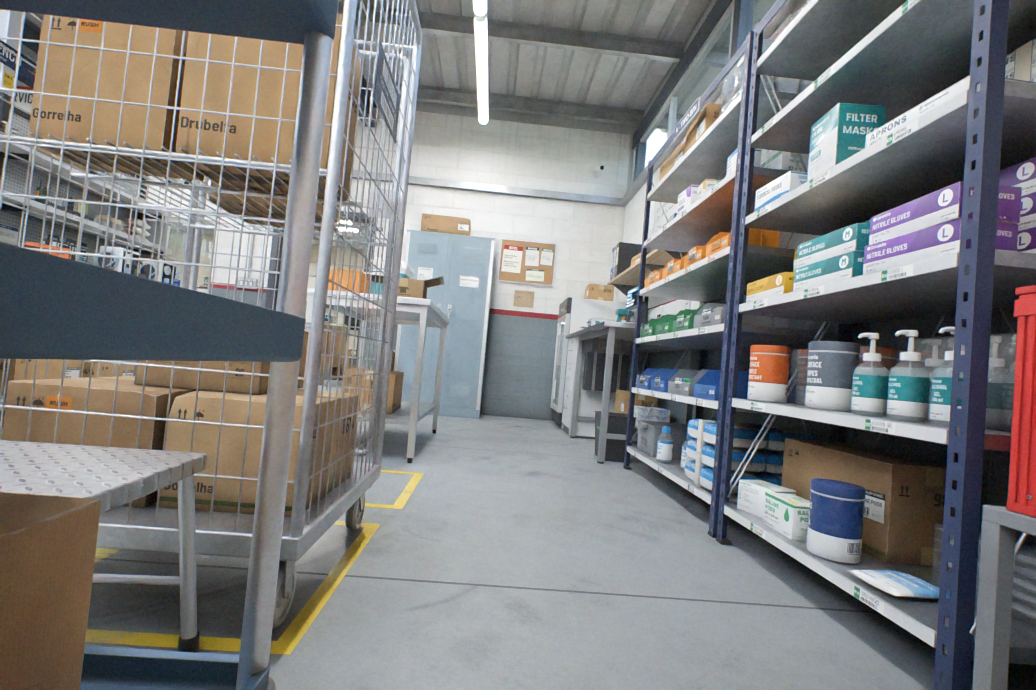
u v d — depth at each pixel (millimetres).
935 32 1180
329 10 484
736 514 1665
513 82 5084
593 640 1047
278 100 1015
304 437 938
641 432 2861
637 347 3058
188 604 872
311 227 496
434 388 4969
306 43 492
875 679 995
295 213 485
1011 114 978
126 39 1008
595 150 5577
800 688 942
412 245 5000
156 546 919
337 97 961
